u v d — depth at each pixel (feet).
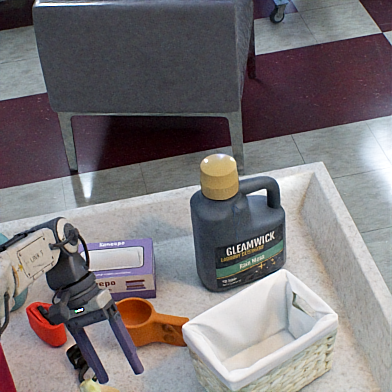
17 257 4.145
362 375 5.306
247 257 5.750
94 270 5.824
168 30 9.719
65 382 5.435
